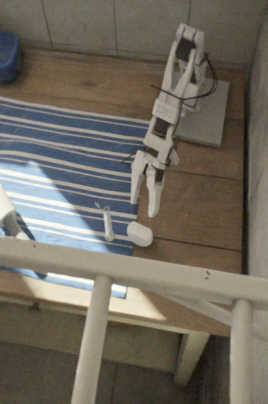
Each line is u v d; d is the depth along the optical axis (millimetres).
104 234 893
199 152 985
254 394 703
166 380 1608
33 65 1127
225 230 892
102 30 1087
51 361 1648
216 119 1007
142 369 1627
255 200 858
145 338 1464
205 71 1006
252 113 1005
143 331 1475
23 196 940
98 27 1082
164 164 848
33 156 985
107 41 1113
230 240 882
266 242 723
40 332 1481
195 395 1582
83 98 1070
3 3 1074
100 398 1584
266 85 866
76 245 883
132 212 915
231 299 293
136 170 855
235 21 1000
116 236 890
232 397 265
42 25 1108
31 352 1666
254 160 915
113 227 900
